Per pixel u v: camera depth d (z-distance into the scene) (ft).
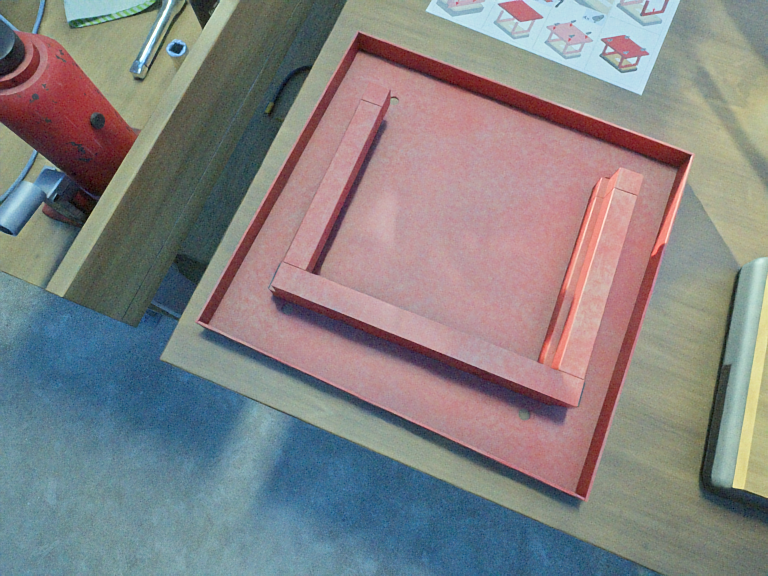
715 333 1.681
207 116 1.735
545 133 1.880
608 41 2.002
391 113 1.906
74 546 4.073
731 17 2.035
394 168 1.842
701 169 1.848
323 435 4.303
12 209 1.413
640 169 1.838
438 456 1.577
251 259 1.748
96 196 1.747
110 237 1.485
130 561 4.041
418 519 4.120
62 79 1.314
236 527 4.108
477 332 1.675
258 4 1.780
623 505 1.537
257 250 1.757
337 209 1.659
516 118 1.898
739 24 2.025
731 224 1.788
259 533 4.095
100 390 4.412
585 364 1.481
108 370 4.460
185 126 1.635
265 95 4.468
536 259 1.744
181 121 1.605
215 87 1.716
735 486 1.414
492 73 1.965
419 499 4.161
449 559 4.038
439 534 4.089
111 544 4.076
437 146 1.867
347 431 1.599
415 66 1.940
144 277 1.734
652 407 1.616
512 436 1.584
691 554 1.499
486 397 1.617
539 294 1.710
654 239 1.763
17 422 4.340
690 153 1.756
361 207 1.800
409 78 1.948
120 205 1.475
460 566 4.024
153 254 1.734
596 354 1.653
